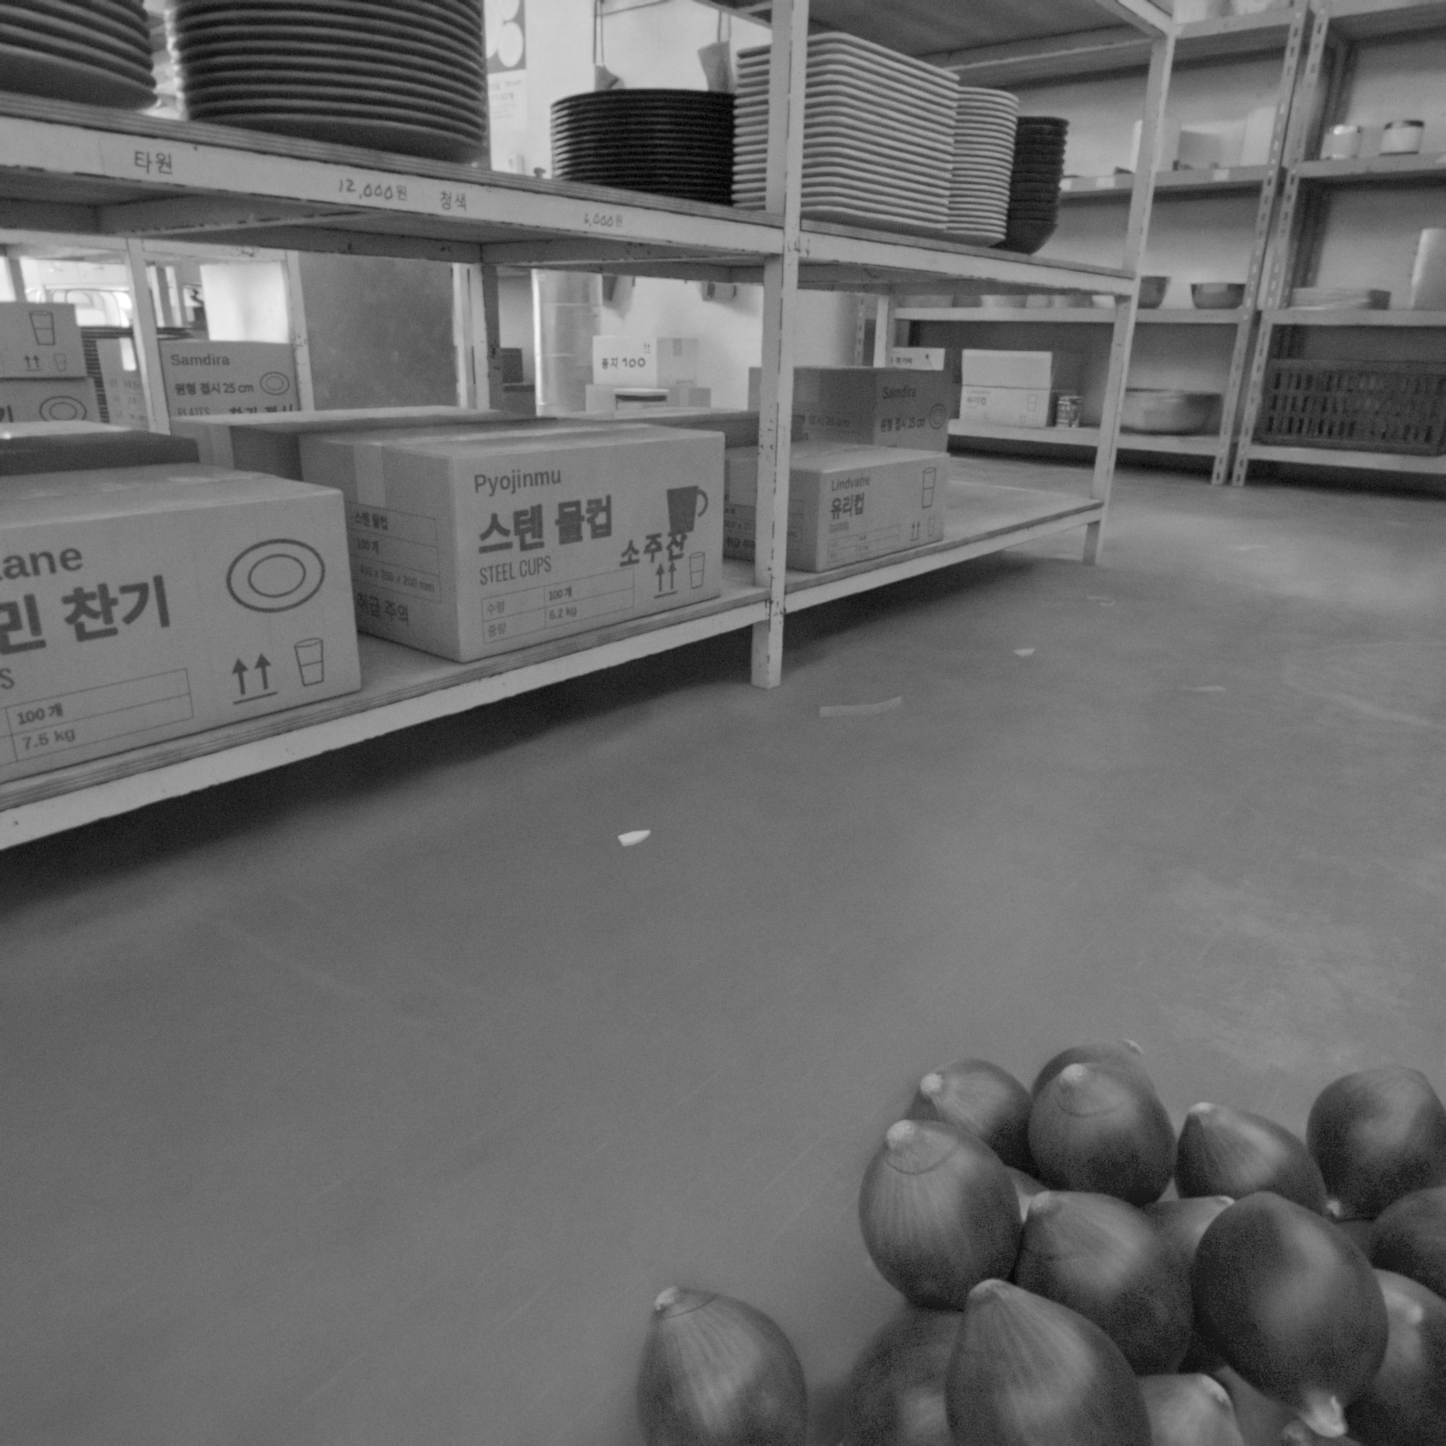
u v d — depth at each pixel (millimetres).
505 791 1112
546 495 1082
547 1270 547
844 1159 626
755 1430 412
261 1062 696
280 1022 737
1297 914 907
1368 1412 441
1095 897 927
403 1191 595
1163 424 3783
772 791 1127
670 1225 577
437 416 1407
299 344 2443
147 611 806
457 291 4344
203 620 841
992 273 1658
